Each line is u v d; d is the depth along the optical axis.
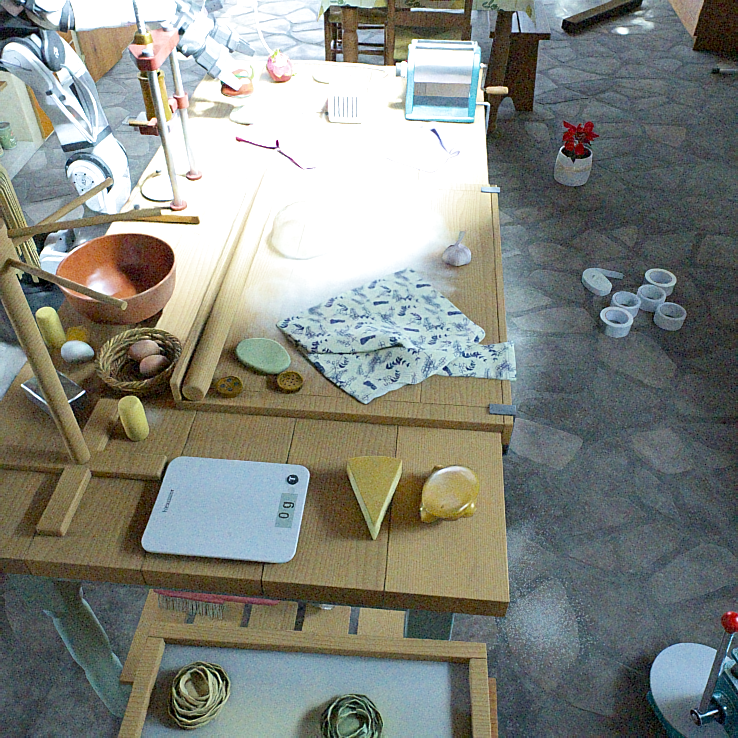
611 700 1.664
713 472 2.136
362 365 1.267
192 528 1.037
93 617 1.371
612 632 1.781
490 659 1.734
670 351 2.513
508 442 1.205
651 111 3.863
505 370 1.258
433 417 1.185
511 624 1.795
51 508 1.062
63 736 1.608
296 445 1.171
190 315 1.406
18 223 0.969
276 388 1.233
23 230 0.851
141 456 1.132
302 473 1.108
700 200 3.219
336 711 0.896
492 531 1.055
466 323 1.342
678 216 3.126
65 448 1.144
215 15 4.928
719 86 4.092
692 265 2.873
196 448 1.167
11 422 1.207
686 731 1.535
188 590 1.166
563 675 1.706
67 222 0.862
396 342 1.259
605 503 2.055
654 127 3.730
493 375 1.249
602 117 3.812
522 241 2.993
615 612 1.819
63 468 1.119
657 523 2.007
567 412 2.305
